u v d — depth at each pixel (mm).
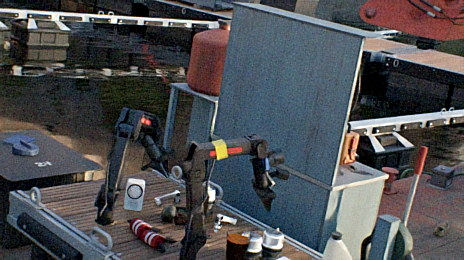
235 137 3375
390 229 2944
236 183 3390
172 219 2873
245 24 3283
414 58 14430
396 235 2999
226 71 3387
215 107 3493
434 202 5672
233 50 3347
